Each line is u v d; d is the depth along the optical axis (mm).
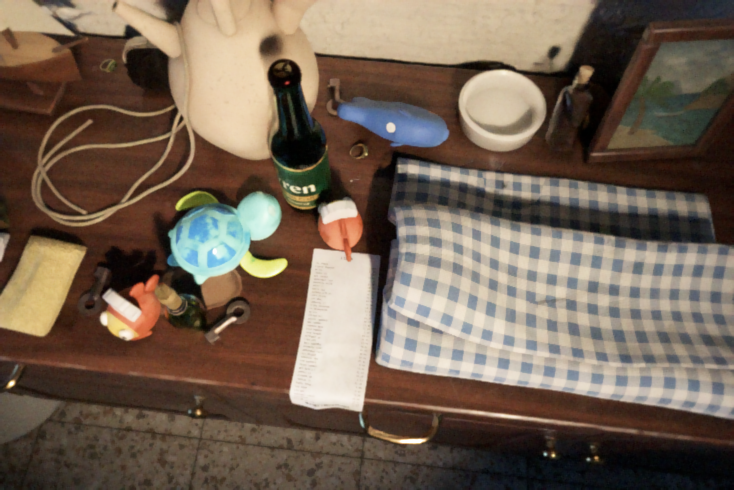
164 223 682
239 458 1361
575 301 600
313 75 628
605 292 606
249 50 553
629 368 562
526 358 567
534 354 561
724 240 672
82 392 1034
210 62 556
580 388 565
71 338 626
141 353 619
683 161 715
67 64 698
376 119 672
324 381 605
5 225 675
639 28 699
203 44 548
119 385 883
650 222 672
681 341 578
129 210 689
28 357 617
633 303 603
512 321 569
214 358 617
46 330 619
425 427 919
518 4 686
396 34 754
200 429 1388
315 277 653
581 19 696
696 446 744
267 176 707
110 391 959
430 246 565
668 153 704
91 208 690
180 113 694
